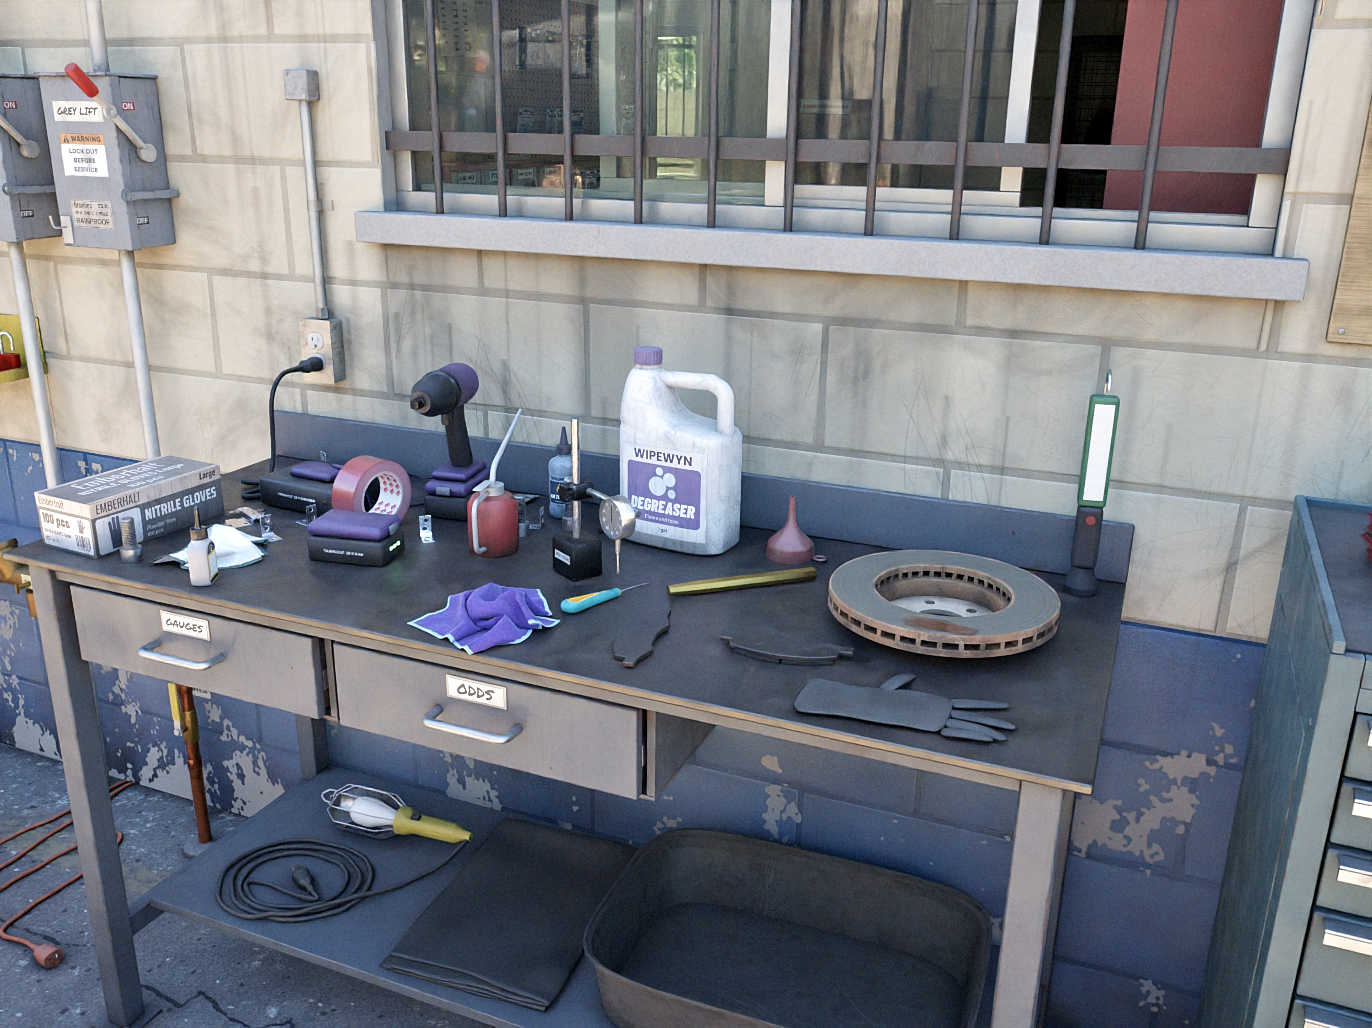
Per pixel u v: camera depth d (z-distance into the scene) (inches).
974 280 64.07
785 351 70.78
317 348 83.01
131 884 93.76
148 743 105.55
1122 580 65.94
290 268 83.93
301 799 90.41
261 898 78.92
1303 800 45.20
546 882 80.37
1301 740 46.54
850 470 71.34
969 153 64.07
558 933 75.13
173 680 67.32
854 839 78.80
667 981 71.57
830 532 72.19
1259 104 65.80
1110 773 70.28
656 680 53.88
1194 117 67.30
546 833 84.98
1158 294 61.66
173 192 85.21
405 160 79.29
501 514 67.83
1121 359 63.32
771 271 69.75
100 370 94.42
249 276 85.62
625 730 55.48
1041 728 50.09
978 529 68.41
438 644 57.24
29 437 100.10
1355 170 56.61
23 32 87.43
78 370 95.42
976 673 55.03
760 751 79.73
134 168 82.91
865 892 74.97
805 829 80.13
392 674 60.40
